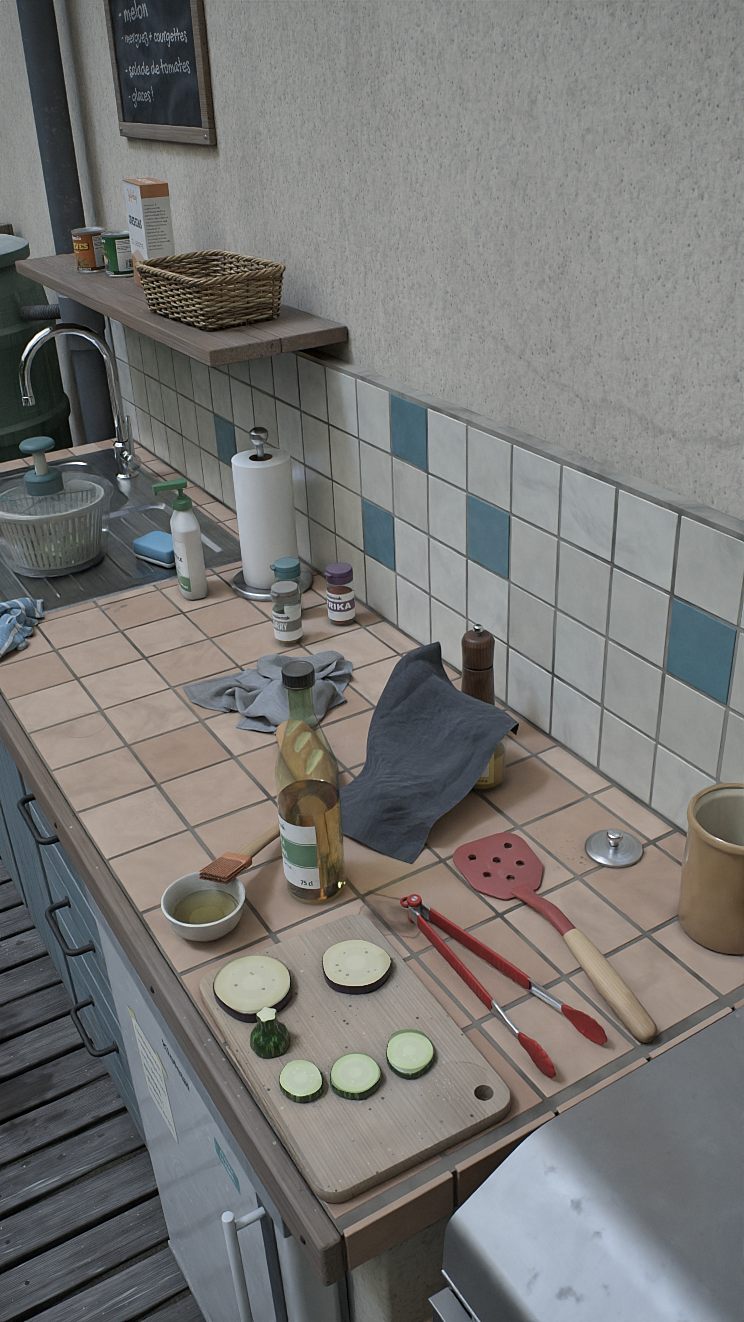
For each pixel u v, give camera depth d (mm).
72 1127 2071
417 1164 964
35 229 3095
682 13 1030
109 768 1517
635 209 1157
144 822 1409
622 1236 777
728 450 1146
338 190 1654
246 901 1274
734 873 1109
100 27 2269
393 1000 1109
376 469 1743
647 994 1123
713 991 1123
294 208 1785
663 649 1281
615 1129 852
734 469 1146
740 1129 845
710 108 1036
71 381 3211
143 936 1227
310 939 1189
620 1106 870
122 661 1778
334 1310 1113
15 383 2790
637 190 1147
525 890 1252
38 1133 2062
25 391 2326
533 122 1250
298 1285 1063
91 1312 1756
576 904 1243
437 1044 1058
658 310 1172
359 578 1903
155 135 2147
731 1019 941
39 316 2735
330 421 1830
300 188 1750
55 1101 2126
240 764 1515
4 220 3358
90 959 1835
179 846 1364
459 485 1552
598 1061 1052
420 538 1687
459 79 1339
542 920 1224
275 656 1710
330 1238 905
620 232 1186
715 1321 718
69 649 1821
